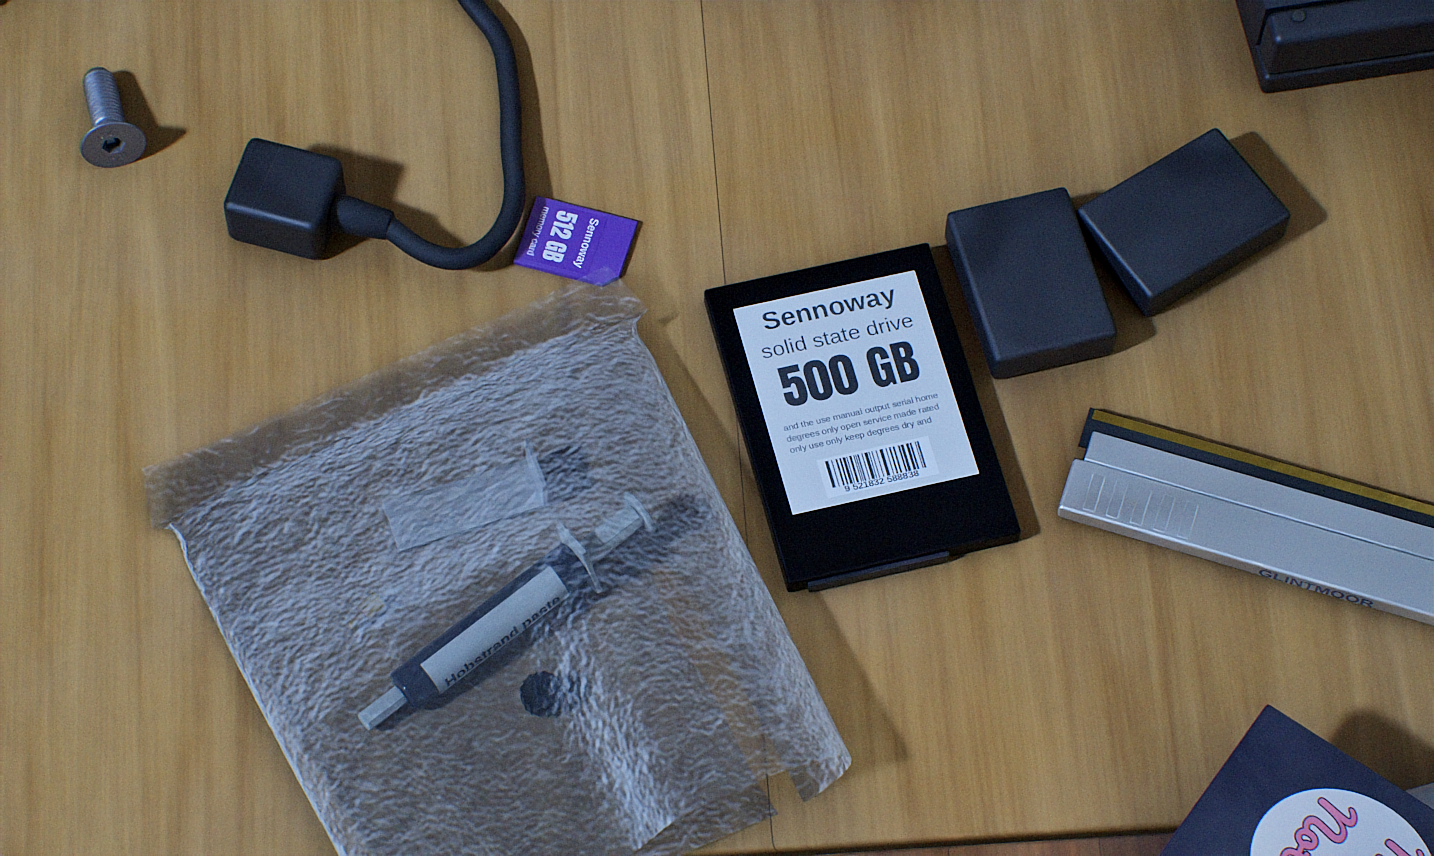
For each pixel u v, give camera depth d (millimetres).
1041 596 1068
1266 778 1010
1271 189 1132
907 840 1034
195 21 1153
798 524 1070
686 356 1102
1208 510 1074
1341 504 1076
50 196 1124
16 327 1103
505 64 1140
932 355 1096
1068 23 1159
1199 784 1043
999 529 1070
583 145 1135
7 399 1092
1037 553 1075
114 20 1153
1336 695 1056
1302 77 1141
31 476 1081
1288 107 1146
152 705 1048
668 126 1139
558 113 1141
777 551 1069
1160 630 1064
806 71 1149
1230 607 1068
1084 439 1087
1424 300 1115
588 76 1147
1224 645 1062
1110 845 1032
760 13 1159
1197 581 1071
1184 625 1065
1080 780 1043
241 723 1046
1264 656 1061
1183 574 1072
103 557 1069
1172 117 1143
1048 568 1073
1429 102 1147
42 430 1088
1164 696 1055
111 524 1074
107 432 1088
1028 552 1075
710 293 1104
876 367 1094
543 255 1115
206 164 1130
